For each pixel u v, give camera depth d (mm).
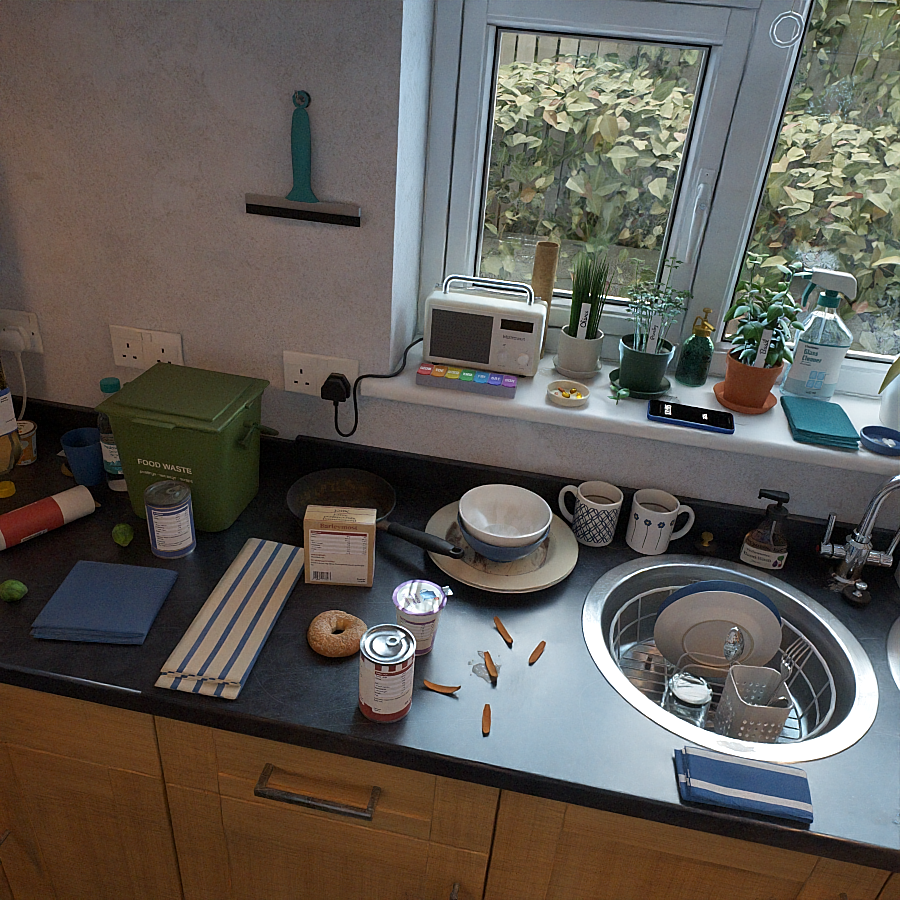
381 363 1442
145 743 1145
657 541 1397
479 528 1366
